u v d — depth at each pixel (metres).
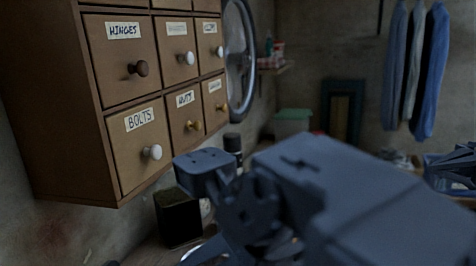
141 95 0.579
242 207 0.198
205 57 0.818
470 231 0.129
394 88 1.734
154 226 0.986
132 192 0.577
